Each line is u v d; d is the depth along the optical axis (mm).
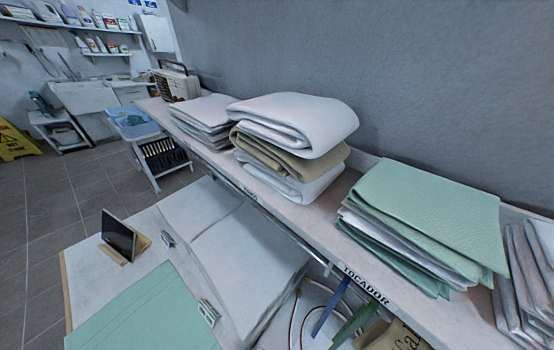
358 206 258
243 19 567
